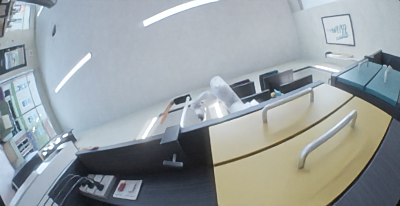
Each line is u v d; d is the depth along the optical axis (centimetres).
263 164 17.0
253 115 30.9
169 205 27.3
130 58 207.0
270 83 105.7
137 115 210.1
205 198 27.5
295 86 78.3
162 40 198.6
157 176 39.7
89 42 187.0
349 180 5.8
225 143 25.3
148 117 180.0
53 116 239.7
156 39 197.5
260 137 22.9
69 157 57.7
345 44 84.4
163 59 210.5
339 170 8.3
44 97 207.6
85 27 172.7
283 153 17.1
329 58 130.0
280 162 15.8
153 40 197.8
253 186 14.2
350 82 22.1
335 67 110.0
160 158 38.3
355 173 5.7
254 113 31.5
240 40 200.3
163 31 193.0
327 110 19.4
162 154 37.6
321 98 23.9
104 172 44.0
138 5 171.5
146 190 33.9
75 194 28.6
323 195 7.3
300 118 22.2
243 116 32.2
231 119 33.2
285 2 166.7
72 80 213.8
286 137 19.8
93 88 224.3
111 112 245.7
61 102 234.4
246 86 107.1
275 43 199.9
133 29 188.0
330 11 84.8
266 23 186.9
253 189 13.8
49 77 202.5
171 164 27.6
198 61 213.3
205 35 197.5
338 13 72.1
